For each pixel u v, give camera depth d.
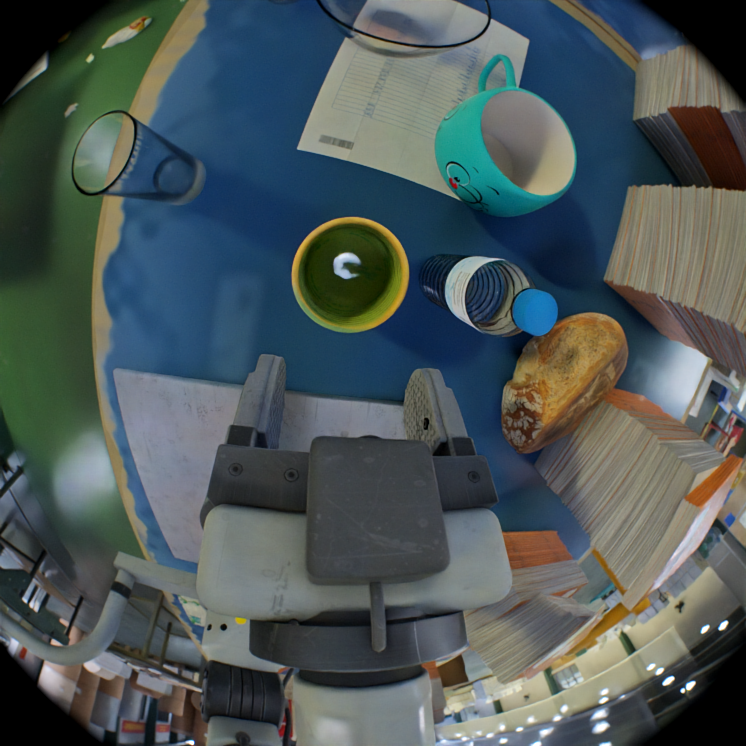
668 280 0.227
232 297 0.289
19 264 0.677
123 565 0.242
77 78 0.379
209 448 0.346
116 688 2.971
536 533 0.546
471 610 0.440
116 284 0.255
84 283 0.831
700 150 0.169
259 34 0.162
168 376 0.306
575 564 0.469
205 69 0.172
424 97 0.224
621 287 0.309
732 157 0.118
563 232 0.303
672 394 0.475
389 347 0.336
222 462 0.083
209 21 0.136
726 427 1.941
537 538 0.533
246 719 0.120
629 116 0.226
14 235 0.606
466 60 0.202
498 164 0.255
